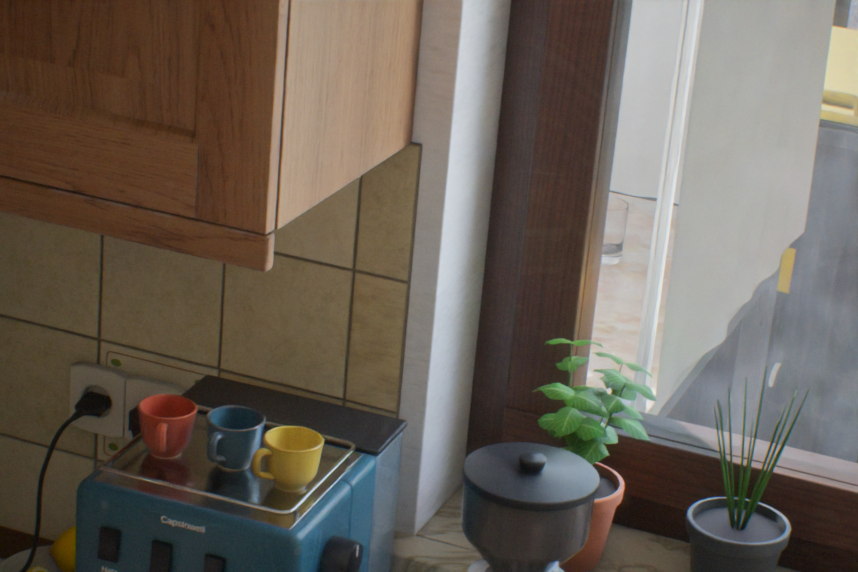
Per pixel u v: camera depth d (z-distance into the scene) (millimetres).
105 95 1896
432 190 2172
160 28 1848
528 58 2238
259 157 1850
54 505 2481
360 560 2052
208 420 2058
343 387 2280
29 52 1906
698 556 2189
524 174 2282
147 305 2341
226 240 1889
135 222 1920
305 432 2061
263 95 1829
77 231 2345
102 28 1869
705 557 2180
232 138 1854
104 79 1887
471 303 2324
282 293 2270
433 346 2235
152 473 2054
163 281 2323
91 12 1868
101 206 1928
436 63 2125
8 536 2513
